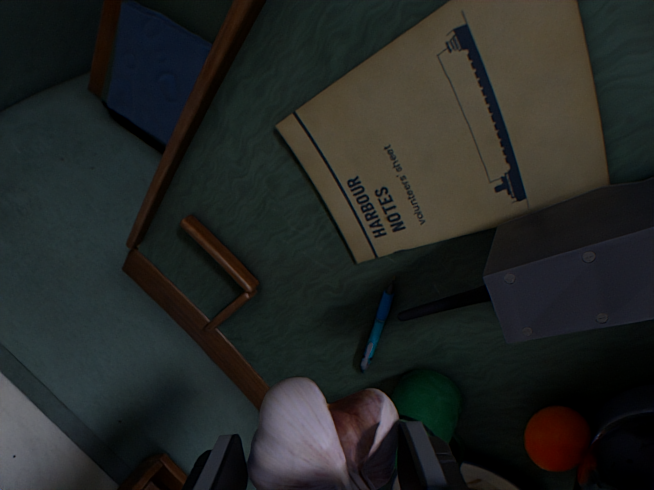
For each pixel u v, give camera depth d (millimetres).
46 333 561
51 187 552
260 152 267
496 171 148
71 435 571
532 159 127
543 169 126
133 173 591
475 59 107
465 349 275
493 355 255
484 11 86
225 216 361
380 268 284
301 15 145
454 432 335
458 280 234
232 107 241
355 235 273
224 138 275
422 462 82
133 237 461
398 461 109
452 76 123
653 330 130
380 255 270
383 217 239
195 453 628
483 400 296
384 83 152
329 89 179
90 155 568
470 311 245
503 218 167
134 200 593
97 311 581
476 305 236
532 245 121
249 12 152
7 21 344
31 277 551
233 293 461
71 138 557
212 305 512
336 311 365
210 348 607
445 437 300
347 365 417
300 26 152
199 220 391
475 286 225
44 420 564
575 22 66
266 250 365
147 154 597
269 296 421
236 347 555
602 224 88
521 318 139
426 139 165
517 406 266
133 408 600
